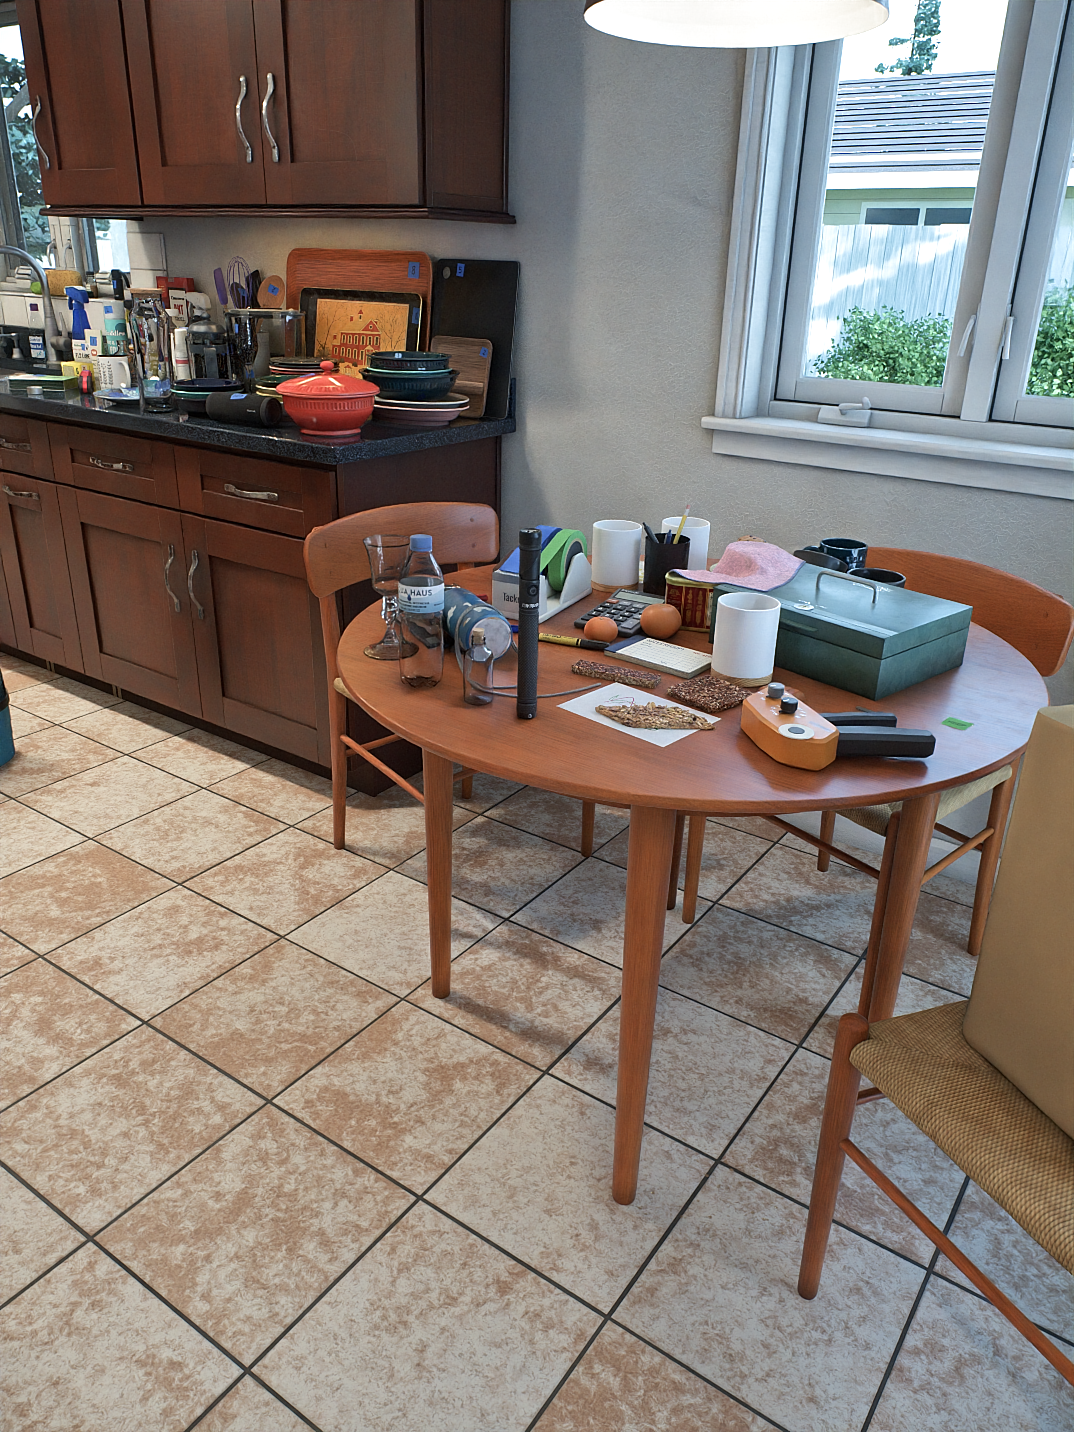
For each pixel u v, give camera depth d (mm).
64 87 2909
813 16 1443
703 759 1270
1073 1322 1426
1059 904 1115
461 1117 1734
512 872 2429
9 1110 1723
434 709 1388
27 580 3233
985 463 2136
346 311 2953
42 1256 1477
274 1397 1305
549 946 2172
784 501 2418
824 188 2279
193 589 2755
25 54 2943
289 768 2888
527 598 1302
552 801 2753
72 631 3160
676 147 2310
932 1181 1639
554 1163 1651
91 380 2984
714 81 2222
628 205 2414
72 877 2362
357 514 2280
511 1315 1413
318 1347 1364
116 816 2620
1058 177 2024
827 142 2241
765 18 1476
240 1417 1281
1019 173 2034
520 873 2426
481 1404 1303
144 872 2389
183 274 3324
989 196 2099
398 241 2812
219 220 3163
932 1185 1632
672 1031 1942
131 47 2705
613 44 2320
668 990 2051
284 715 2713
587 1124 1727
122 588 2954
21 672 3483
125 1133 1685
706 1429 1282
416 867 2438
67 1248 1490
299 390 2324
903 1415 1305
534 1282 1459
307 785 2799
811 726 1265
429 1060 1855
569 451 2708
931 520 2244
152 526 2772
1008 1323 1422
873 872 1825
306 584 2509
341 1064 1840
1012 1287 1473
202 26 2562
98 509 2888
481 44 2389
